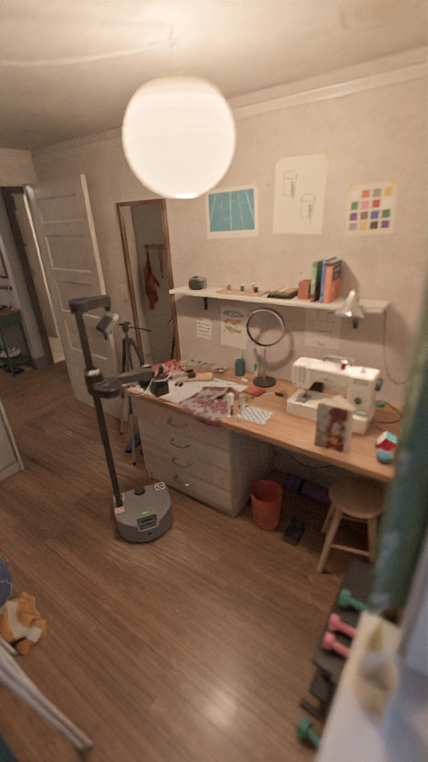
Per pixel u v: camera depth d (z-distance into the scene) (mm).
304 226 1884
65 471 2745
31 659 1577
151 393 2212
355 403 1672
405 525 808
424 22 1184
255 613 1705
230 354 2505
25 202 5010
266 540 2076
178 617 1707
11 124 2112
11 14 1001
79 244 2801
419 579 775
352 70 1530
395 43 1329
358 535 2074
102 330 1781
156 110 1065
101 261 2925
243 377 2353
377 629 838
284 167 1835
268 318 2221
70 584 1892
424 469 736
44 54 1252
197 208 2221
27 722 1379
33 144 2690
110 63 1357
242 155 1937
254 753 1267
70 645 1620
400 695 821
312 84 1632
